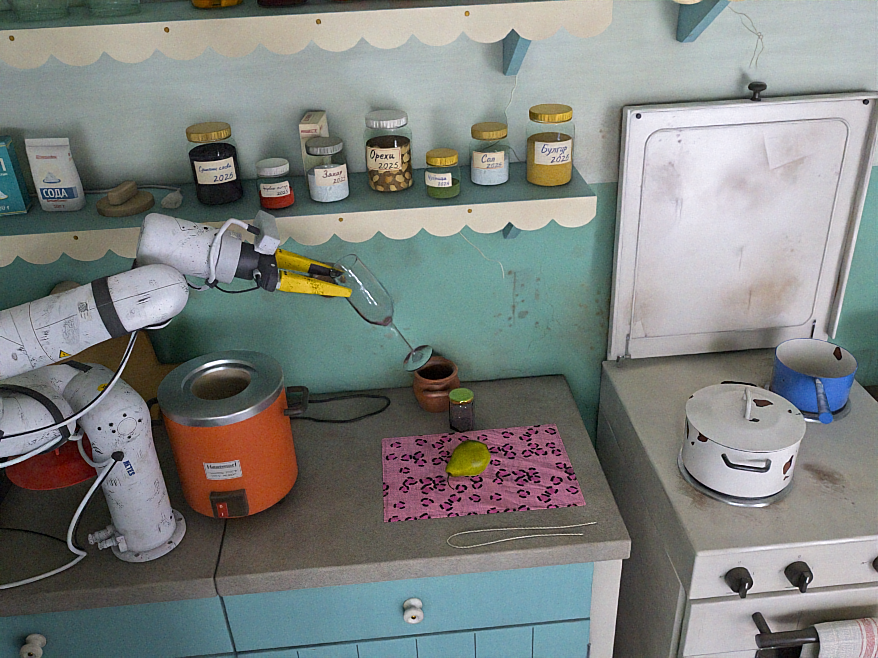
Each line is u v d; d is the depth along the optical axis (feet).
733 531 4.198
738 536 4.165
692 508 4.360
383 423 5.361
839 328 5.842
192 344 5.445
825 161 5.050
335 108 4.737
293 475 4.715
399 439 5.196
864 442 4.797
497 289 5.437
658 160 4.953
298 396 5.684
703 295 5.428
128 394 3.995
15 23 3.847
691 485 4.512
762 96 4.925
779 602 4.309
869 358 6.003
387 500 4.689
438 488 4.764
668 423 5.037
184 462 4.380
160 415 5.544
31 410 3.690
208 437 4.216
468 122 4.847
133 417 3.974
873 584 4.336
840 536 4.137
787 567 4.202
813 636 4.181
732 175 5.041
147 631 4.428
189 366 4.581
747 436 4.239
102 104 4.611
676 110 4.749
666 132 4.874
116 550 4.376
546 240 5.285
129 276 3.280
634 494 5.153
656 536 4.754
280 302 5.344
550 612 4.636
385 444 5.156
